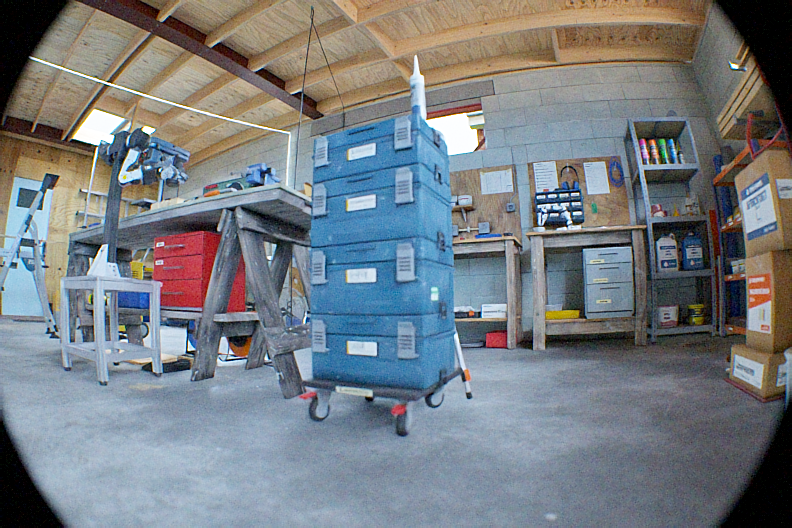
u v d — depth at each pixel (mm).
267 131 4761
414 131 1086
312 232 1227
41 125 3284
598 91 2953
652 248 2332
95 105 3130
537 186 3193
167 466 643
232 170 5115
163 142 2257
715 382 1005
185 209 1596
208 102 4064
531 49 3196
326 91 4165
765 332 746
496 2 2551
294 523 511
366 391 1036
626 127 2588
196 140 5128
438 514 555
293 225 1942
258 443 884
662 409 902
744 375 832
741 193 956
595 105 2970
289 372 1462
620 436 784
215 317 1586
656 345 2140
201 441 837
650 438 717
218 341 1660
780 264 688
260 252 1590
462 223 3497
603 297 2371
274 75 3678
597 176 2940
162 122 4076
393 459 824
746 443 480
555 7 2481
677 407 879
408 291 1058
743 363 855
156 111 4002
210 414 1085
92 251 2173
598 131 2957
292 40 3025
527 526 476
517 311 3125
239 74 3270
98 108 3218
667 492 448
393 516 553
